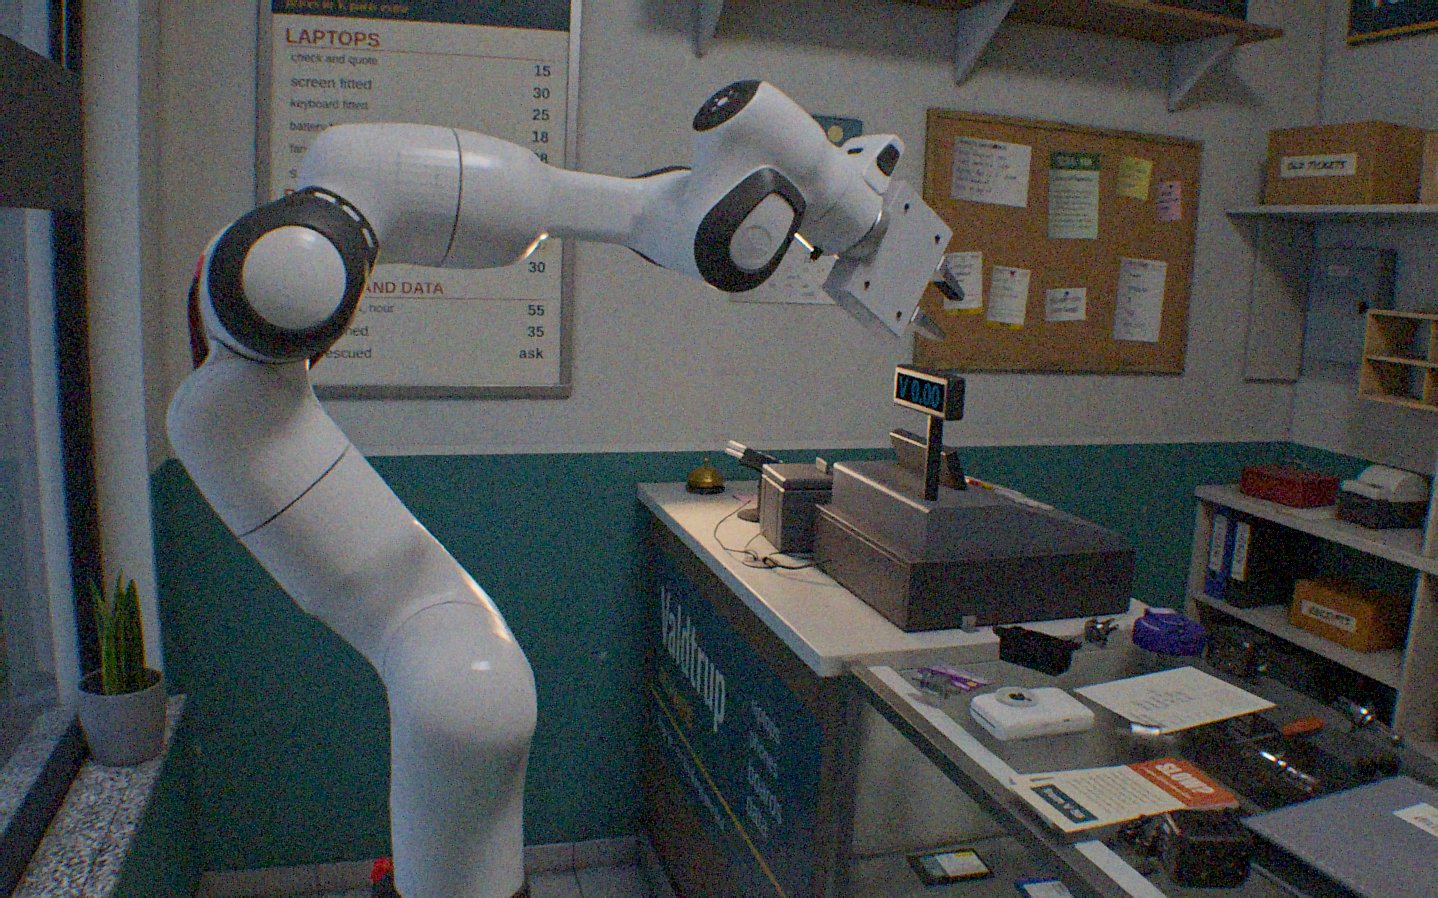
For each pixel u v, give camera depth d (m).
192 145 2.090
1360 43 2.731
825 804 1.528
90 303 1.907
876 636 1.542
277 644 2.309
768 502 2.022
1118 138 2.698
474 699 0.760
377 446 2.303
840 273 1.055
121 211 1.896
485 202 0.821
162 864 1.947
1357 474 2.807
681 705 2.265
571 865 2.598
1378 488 2.504
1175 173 2.767
